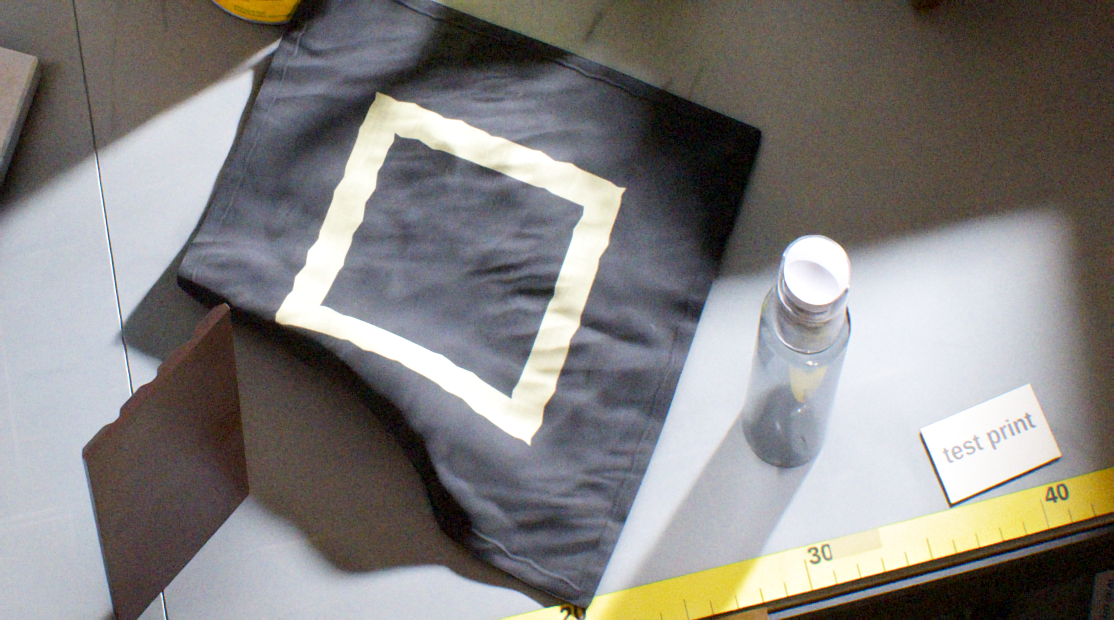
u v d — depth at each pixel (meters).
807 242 0.958
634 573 1.009
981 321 1.055
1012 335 1.051
